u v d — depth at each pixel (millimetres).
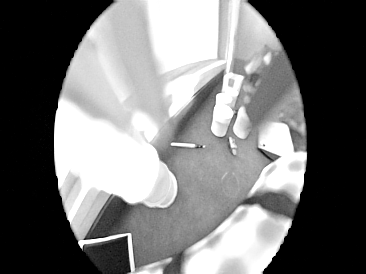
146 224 167
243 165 198
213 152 251
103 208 129
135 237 146
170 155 282
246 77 868
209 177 210
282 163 59
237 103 383
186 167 244
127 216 181
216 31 483
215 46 588
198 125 337
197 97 363
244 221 58
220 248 50
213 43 533
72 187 95
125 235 131
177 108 295
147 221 171
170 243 136
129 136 62
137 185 76
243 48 1113
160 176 124
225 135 277
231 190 173
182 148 288
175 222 164
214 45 563
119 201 170
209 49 521
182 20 224
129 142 62
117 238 106
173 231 152
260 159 186
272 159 167
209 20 343
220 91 501
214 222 145
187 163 251
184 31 266
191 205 181
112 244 87
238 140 250
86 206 80
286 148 120
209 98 459
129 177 64
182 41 291
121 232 151
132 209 193
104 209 128
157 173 114
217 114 229
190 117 377
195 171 230
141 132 177
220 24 445
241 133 239
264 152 181
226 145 253
